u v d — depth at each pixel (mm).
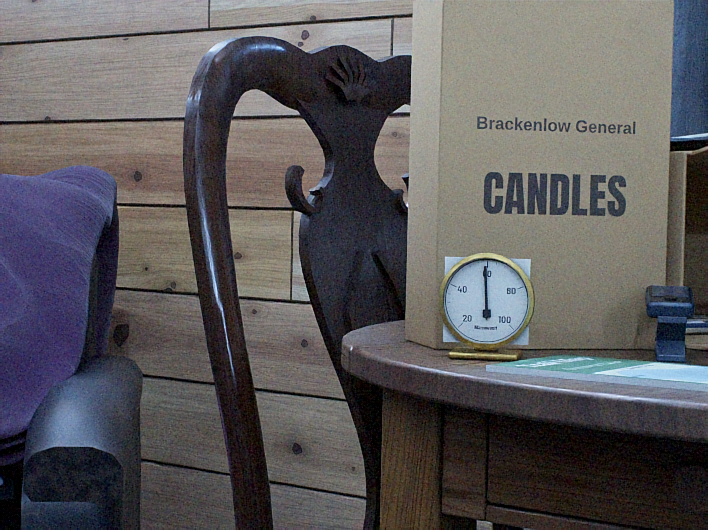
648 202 1198
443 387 1019
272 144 2426
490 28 1165
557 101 1179
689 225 1425
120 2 2632
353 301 1484
